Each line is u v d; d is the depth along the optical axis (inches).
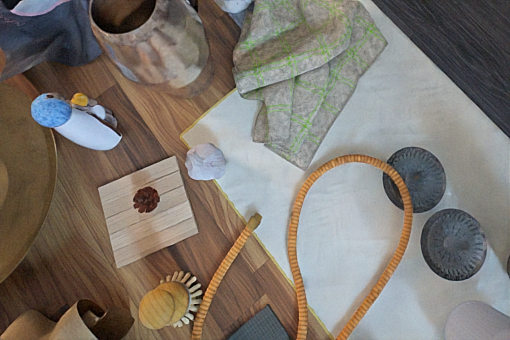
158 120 27.28
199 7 30.34
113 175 25.97
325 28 28.41
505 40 61.94
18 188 25.26
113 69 28.56
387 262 24.21
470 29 62.58
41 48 28.55
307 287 23.71
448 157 26.44
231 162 26.27
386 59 28.87
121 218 24.79
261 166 26.21
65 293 23.50
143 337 22.74
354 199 25.50
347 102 27.75
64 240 24.55
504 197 25.55
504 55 61.06
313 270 24.04
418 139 26.85
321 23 28.93
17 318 21.96
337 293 23.60
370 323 23.05
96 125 24.09
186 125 27.17
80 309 22.12
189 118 27.34
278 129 25.54
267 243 24.57
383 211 25.25
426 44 61.66
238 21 29.75
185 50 21.47
